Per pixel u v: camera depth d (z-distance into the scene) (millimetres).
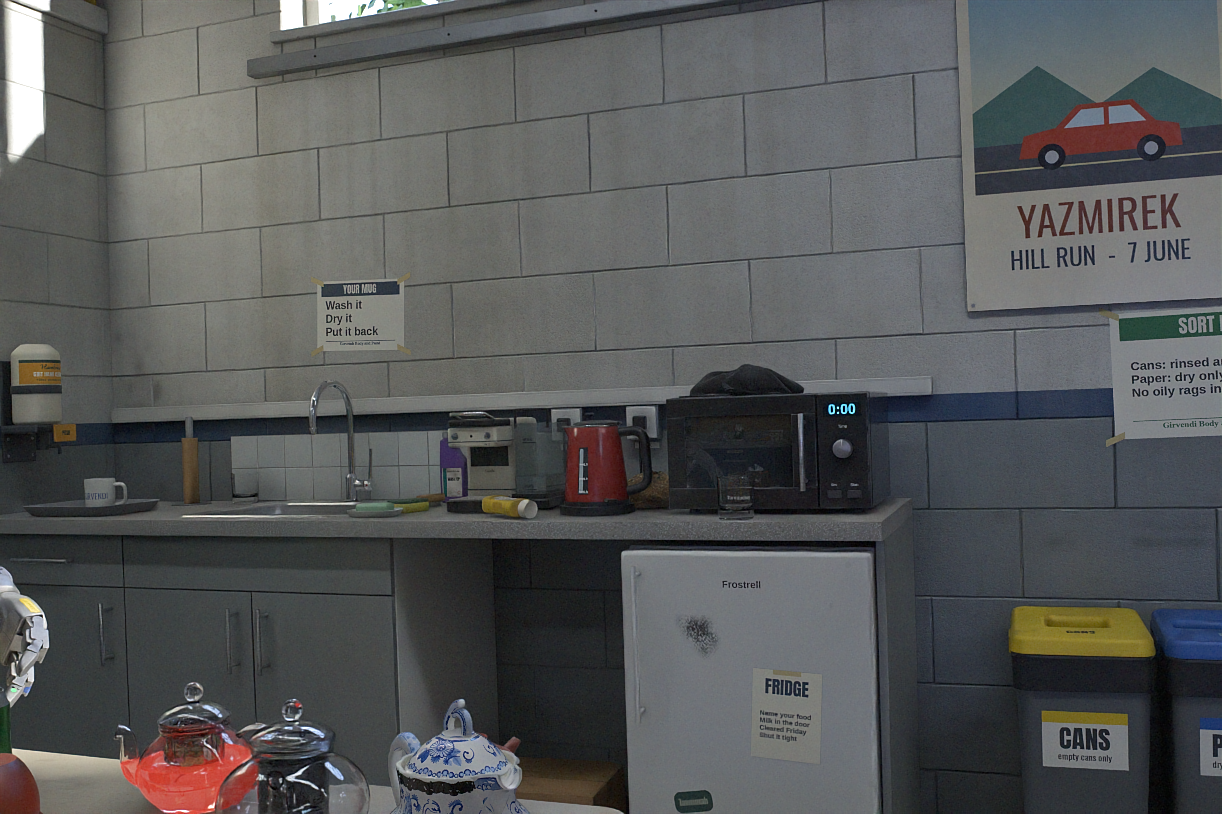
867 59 3002
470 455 3071
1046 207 2842
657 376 3208
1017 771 2896
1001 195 2878
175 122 3758
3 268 3451
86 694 3194
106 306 3839
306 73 3584
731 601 2524
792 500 2623
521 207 3341
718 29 3136
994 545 2910
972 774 2934
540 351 3326
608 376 3257
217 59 3698
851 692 2437
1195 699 2380
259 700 2996
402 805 999
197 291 3734
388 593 2861
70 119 3711
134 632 3133
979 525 2921
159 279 3786
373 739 2881
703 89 3153
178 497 3771
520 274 3347
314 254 3581
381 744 2873
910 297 2973
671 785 2575
